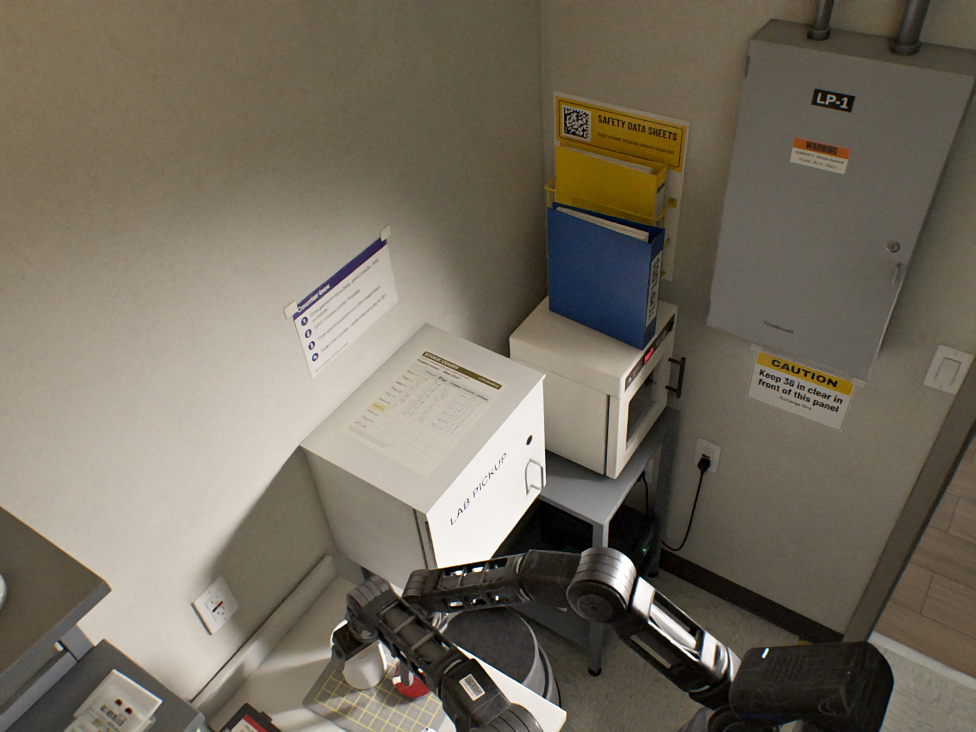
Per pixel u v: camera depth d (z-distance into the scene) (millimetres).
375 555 1725
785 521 2331
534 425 1746
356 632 1410
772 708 808
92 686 1194
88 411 1150
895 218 1504
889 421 1915
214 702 1609
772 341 1834
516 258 2064
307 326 1476
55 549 952
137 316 1162
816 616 2521
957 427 1809
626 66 1728
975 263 1576
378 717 1599
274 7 1173
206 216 1202
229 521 1488
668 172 1828
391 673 1661
